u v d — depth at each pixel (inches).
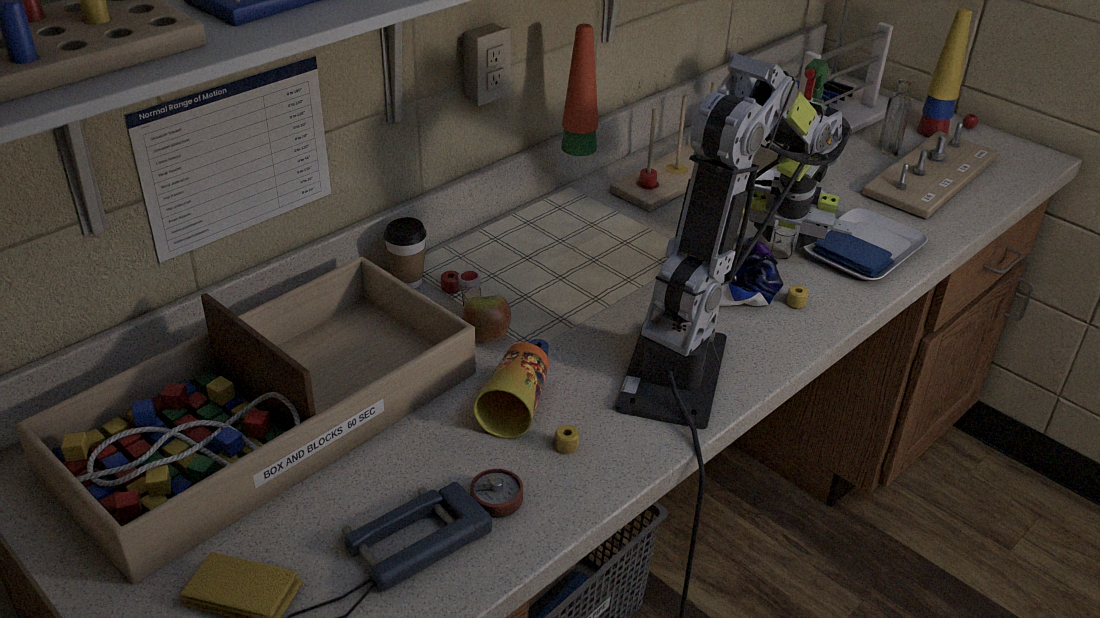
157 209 54.64
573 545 49.71
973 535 90.48
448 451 54.52
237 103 55.24
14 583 54.14
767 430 94.56
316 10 46.85
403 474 53.10
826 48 95.34
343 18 46.17
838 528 90.73
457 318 58.24
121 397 54.09
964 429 101.15
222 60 42.20
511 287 66.49
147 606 46.22
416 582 47.66
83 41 41.00
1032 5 80.70
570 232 71.96
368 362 59.52
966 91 87.35
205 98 53.77
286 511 50.90
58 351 54.11
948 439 100.17
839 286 67.60
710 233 54.95
